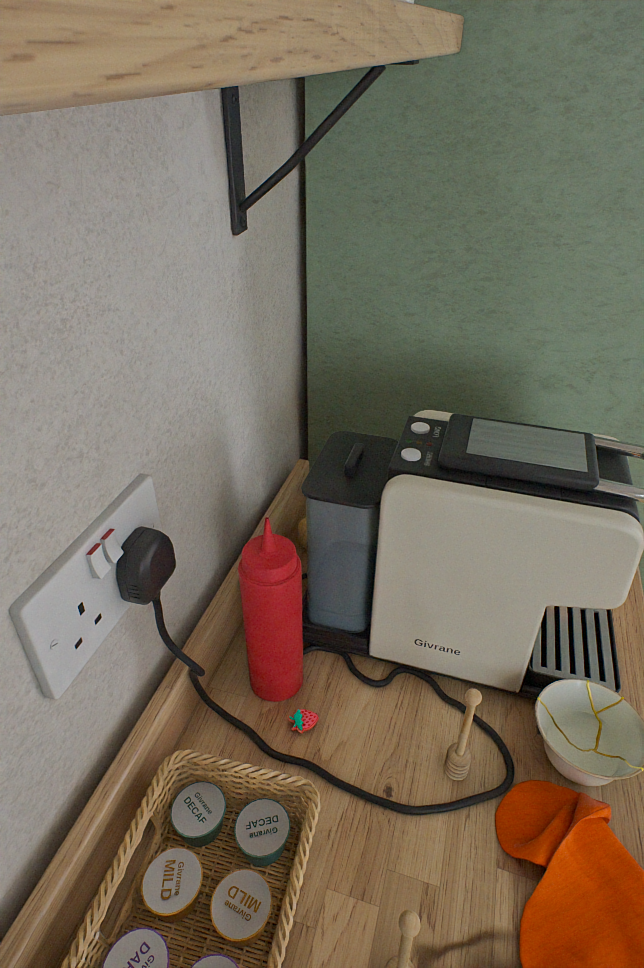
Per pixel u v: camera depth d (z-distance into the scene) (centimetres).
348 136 62.0
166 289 45.6
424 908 44.7
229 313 56.8
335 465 56.9
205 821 46.3
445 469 50.3
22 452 34.2
